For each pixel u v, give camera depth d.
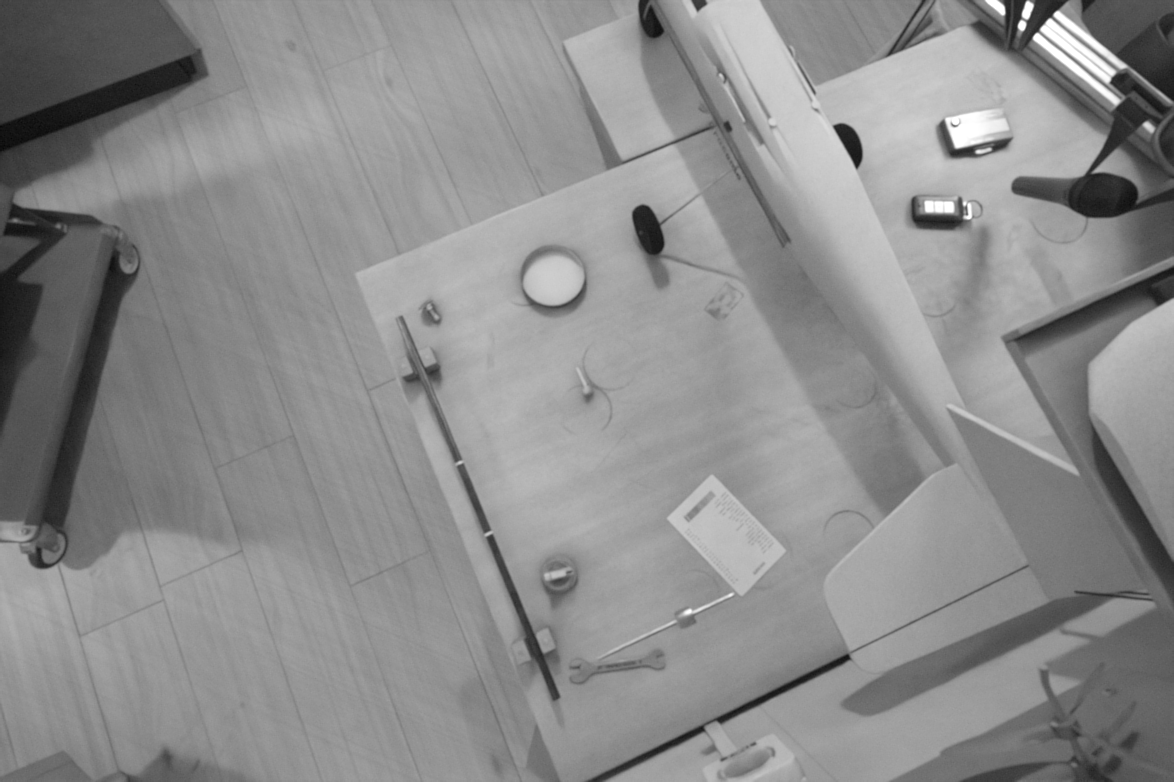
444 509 1.652
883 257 0.709
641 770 0.797
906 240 0.942
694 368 0.904
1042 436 0.691
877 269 0.706
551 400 0.893
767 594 0.849
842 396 0.898
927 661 0.738
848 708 0.710
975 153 0.968
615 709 0.821
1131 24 1.714
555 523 0.863
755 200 0.951
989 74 0.993
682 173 0.958
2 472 1.535
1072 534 0.587
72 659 1.577
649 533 0.862
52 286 1.620
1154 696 0.436
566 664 0.830
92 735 1.546
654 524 0.864
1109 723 0.430
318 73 1.876
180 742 1.545
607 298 0.921
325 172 1.819
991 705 0.587
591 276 0.927
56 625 1.591
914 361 0.693
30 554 1.527
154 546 1.628
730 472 0.878
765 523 0.866
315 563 1.624
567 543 0.858
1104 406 0.440
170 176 1.812
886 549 0.667
